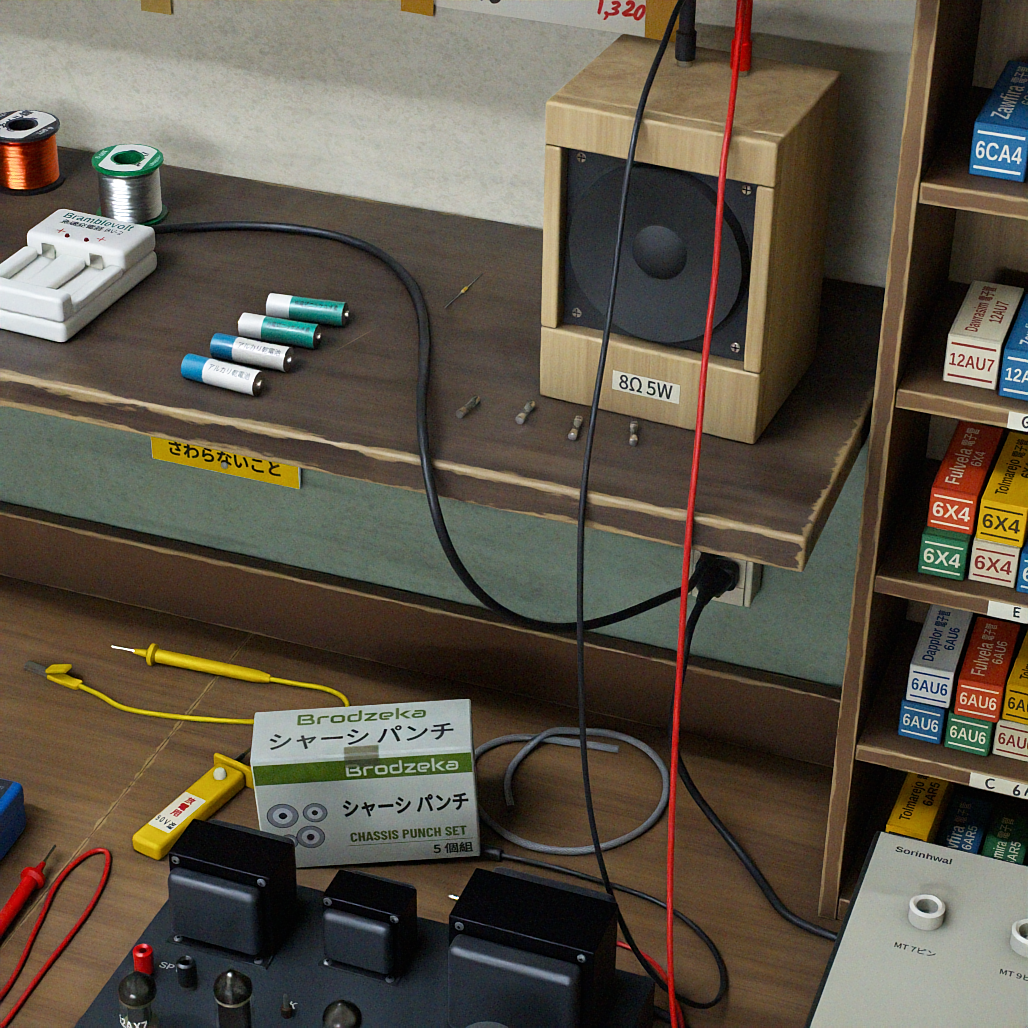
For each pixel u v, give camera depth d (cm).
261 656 176.4
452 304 144.7
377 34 151.3
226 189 158.2
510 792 162.6
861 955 134.3
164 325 142.0
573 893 134.0
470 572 170.7
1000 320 132.4
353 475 131.4
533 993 130.6
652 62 130.4
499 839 159.2
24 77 162.5
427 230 153.3
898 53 139.8
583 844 158.9
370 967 138.8
